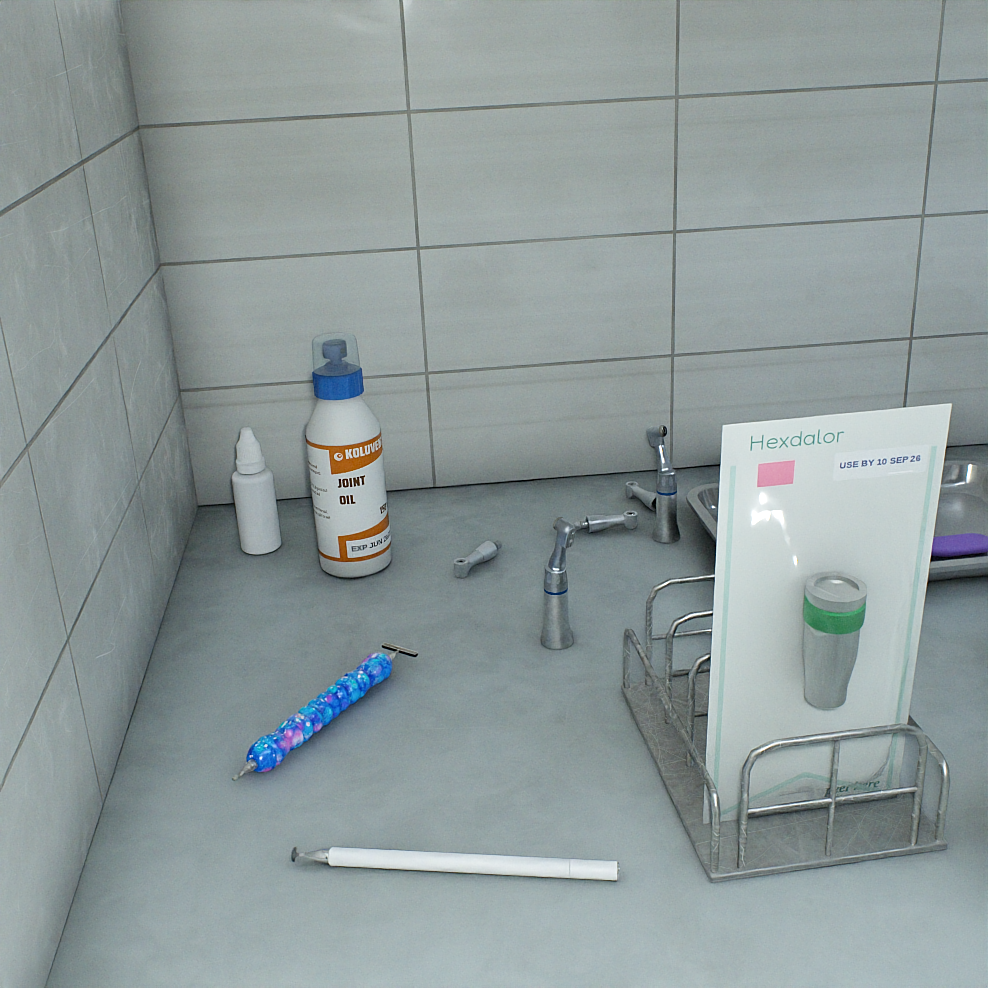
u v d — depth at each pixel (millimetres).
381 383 956
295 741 653
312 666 742
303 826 601
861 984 492
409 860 564
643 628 768
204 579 859
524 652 747
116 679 670
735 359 978
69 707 577
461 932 529
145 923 543
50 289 601
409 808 610
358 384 810
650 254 937
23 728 508
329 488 823
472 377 961
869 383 998
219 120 866
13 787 490
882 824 577
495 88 877
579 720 676
